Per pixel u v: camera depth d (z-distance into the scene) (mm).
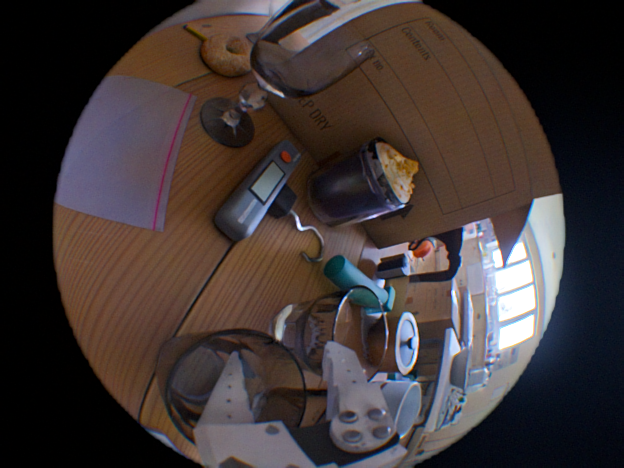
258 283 219
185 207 183
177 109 191
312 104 280
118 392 81
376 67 218
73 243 96
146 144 162
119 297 122
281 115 307
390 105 245
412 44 177
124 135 144
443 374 827
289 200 245
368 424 55
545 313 1568
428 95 216
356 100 257
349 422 57
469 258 3222
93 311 99
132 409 81
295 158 264
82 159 106
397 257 385
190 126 201
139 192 152
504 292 2850
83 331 81
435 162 270
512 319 2383
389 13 153
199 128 209
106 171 129
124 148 144
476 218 294
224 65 228
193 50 214
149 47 154
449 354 891
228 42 227
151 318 137
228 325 184
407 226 357
